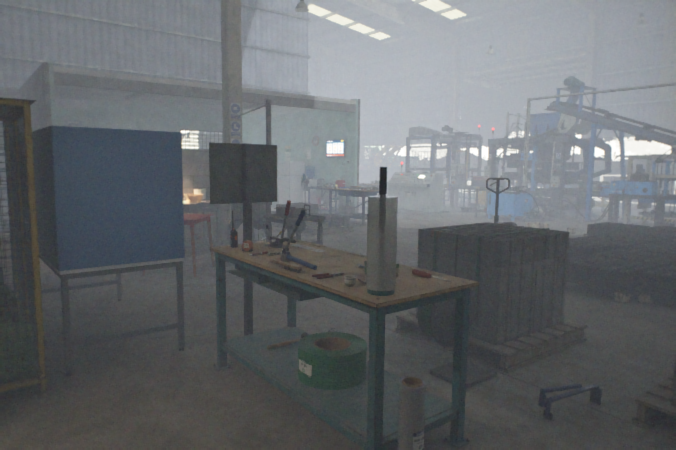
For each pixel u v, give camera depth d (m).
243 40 15.694
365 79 31.094
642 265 5.619
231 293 5.426
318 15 24.690
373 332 2.118
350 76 30.663
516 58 22.656
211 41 15.040
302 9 13.963
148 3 13.840
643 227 9.337
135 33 13.713
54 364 3.469
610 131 19.737
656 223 11.637
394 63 28.999
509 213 13.086
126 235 3.405
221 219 8.590
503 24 23.062
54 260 3.270
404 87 28.522
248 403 2.939
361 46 28.757
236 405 2.913
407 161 18.216
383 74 29.798
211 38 14.908
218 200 3.521
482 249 3.622
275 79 16.489
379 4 21.804
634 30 18.827
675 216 11.849
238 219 7.020
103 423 2.694
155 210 3.510
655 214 11.642
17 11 12.054
